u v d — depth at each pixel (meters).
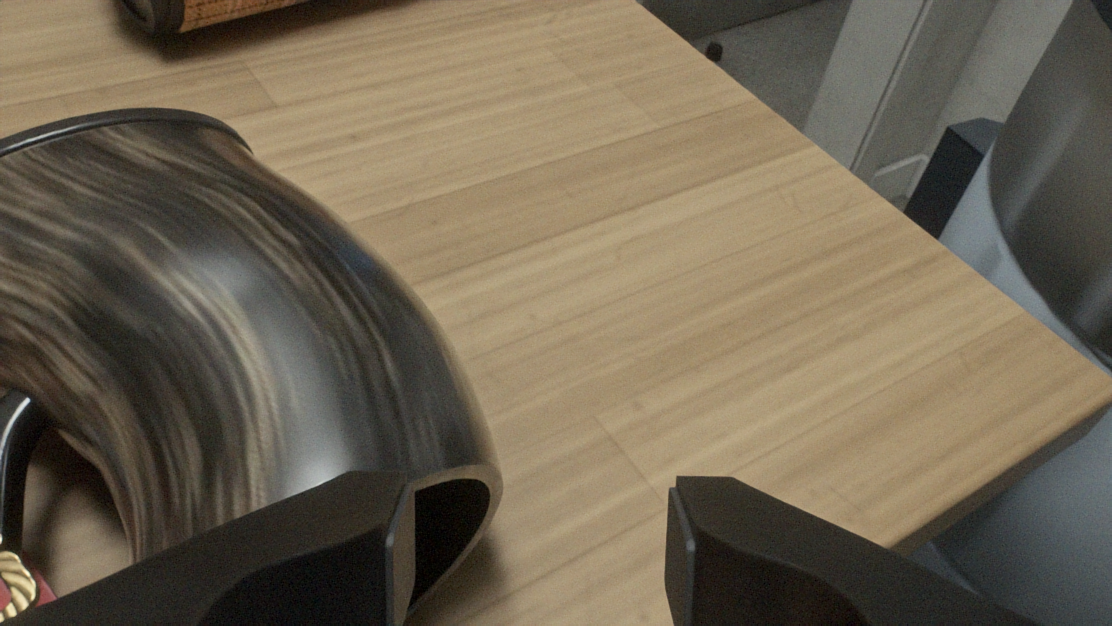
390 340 0.226
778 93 2.155
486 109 0.423
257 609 0.102
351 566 0.111
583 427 0.306
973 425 0.330
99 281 0.229
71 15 0.430
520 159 0.401
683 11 2.176
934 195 0.667
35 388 0.235
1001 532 0.459
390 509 0.121
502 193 0.384
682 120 0.438
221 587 0.097
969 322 0.367
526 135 0.414
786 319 0.355
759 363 0.337
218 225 0.237
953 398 0.338
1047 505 0.432
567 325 0.337
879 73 1.635
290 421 0.204
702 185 0.406
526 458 0.295
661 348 0.336
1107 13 0.360
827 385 0.334
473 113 0.420
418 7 0.477
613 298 0.350
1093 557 0.424
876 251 0.390
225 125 0.289
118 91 0.396
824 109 1.762
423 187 0.380
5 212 0.239
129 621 0.090
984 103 1.745
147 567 0.102
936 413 0.332
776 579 0.107
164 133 0.266
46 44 0.412
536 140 0.412
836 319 0.358
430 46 0.453
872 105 1.669
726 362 0.335
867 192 0.418
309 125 0.398
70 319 0.228
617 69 0.462
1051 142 0.407
